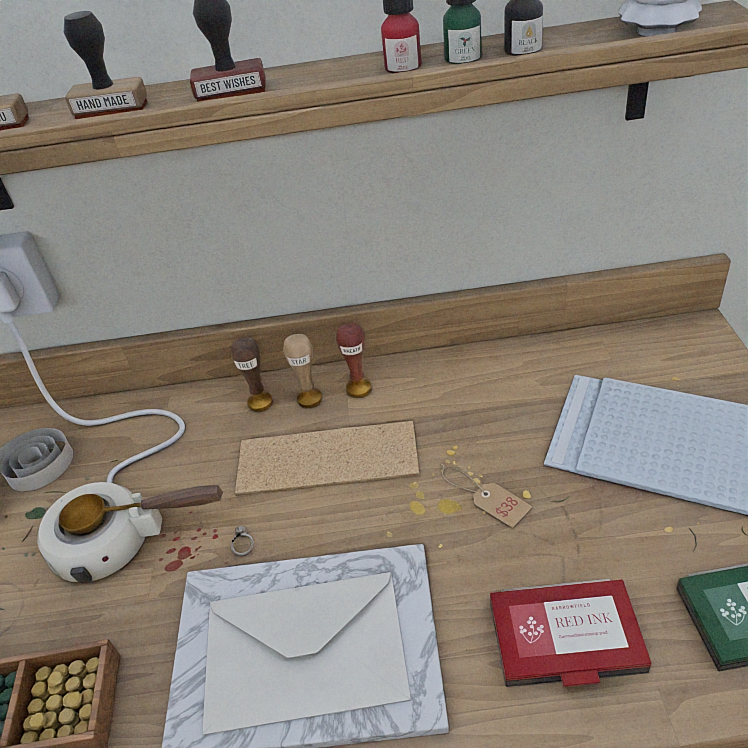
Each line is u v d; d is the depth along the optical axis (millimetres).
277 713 567
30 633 661
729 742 532
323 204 774
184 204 762
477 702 570
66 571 678
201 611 644
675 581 627
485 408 806
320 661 595
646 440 736
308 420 823
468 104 598
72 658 617
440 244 818
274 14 648
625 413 766
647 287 855
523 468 737
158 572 694
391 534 695
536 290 845
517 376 838
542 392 814
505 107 721
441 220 798
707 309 885
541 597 612
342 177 756
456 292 853
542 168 767
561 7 664
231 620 627
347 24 659
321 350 878
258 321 855
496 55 629
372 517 713
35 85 672
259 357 802
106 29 645
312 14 651
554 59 580
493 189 779
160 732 581
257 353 795
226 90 617
